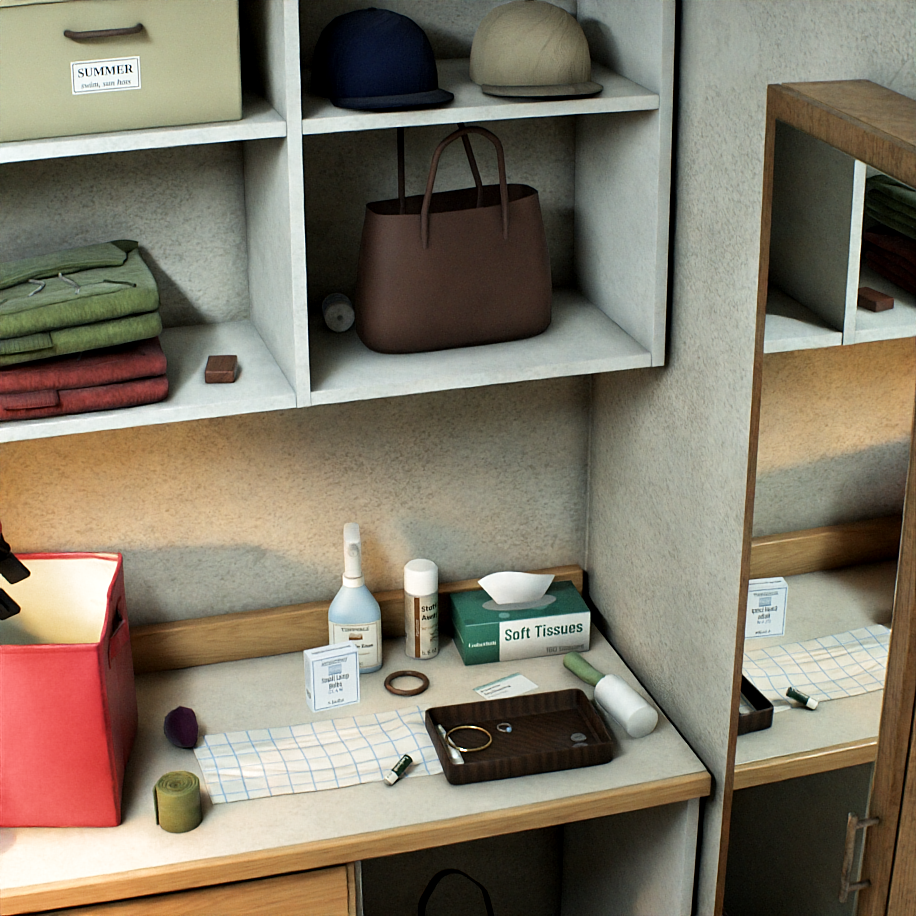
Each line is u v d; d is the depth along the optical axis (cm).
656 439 266.4
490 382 249.3
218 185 260.4
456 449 287.2
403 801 250.7
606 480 288.6
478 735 265.4
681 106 243.0
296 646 288.5
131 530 276.2
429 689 278.4
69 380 234.3
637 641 283.4
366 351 256.2
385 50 234.6
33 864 236.2
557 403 289.4
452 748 261.8
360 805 249.8
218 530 280.5
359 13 239.4
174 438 272.8
